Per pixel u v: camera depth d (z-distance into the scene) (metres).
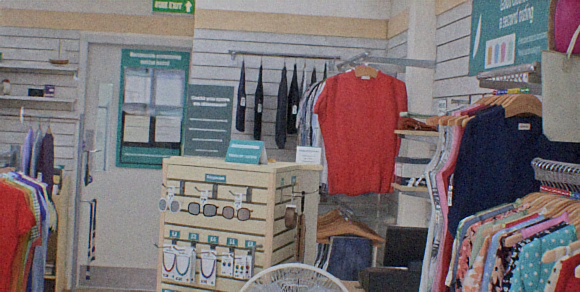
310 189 5.303
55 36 11.219
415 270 4.847
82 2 11.242
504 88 4.586
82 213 11.382
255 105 9.924
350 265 8.296
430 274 4.218
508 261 3.064
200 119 5.351
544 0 5.043
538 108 3.927
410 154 7.834
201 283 4.831
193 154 5.331
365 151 7.667
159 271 4.993
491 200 3.828
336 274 8.296
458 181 3.755
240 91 9.664
